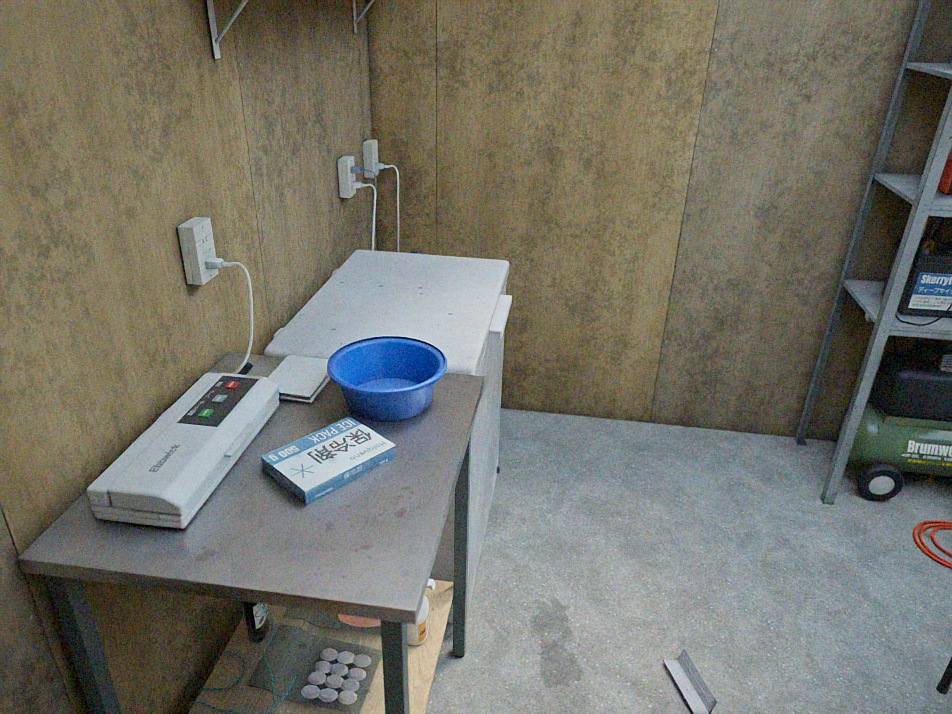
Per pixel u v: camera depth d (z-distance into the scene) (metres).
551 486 2.615
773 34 2.294
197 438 1.215
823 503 2.567
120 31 1.188
